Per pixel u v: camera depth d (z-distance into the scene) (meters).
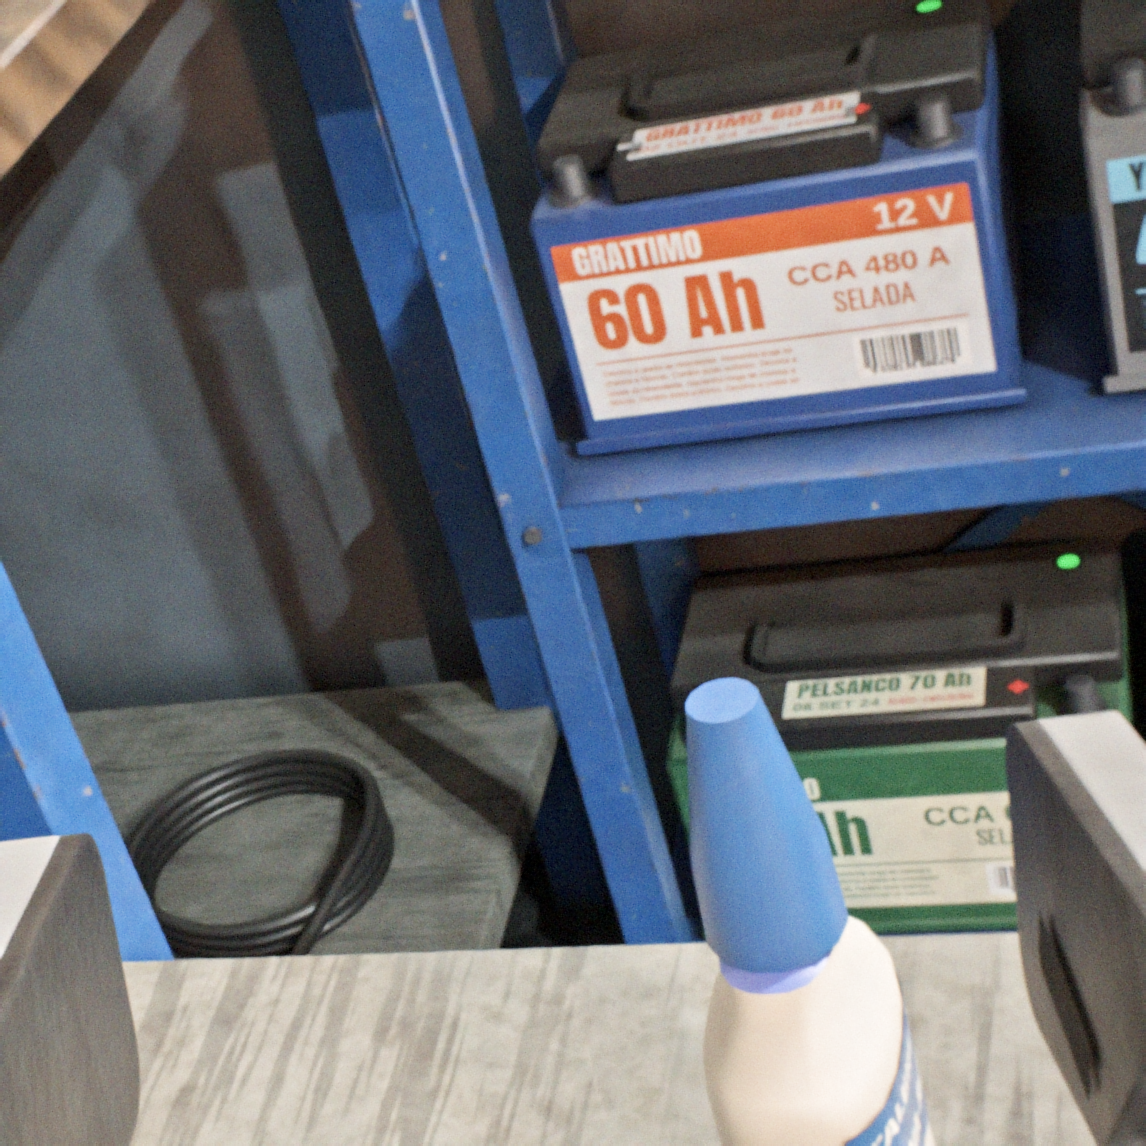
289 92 1.493
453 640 1.728
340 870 1.504
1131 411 1.168
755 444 1.252
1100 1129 0.135
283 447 1.664
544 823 1.726
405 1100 0.393
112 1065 0.153
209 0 1.470
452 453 1.549
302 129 1.507
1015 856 0.152
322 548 1.709
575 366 1.260
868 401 1.225
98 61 1.028
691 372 1.243
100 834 0.984
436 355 1.506
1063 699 1.349
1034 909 0.147
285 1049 0.413
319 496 1.681
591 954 0.410
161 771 1.736
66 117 1.549
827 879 0.283
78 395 1.685
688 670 1.446
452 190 1.158
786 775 0.276
